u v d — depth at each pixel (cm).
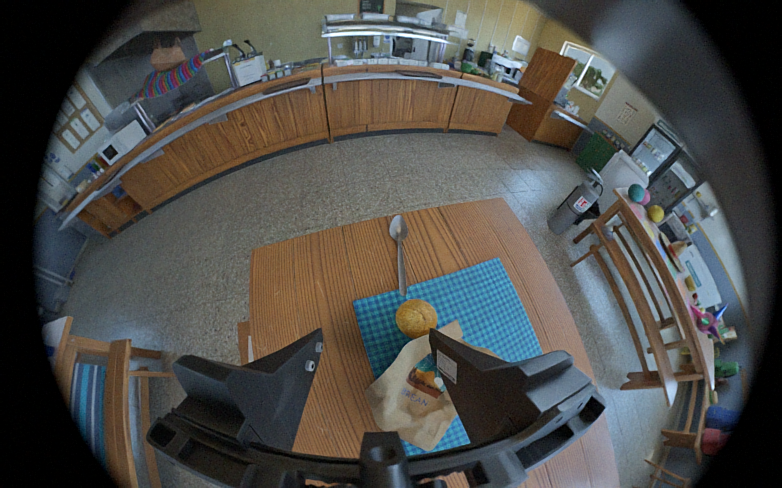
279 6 104.7
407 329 30.5
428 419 23.9
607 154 206.7
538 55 167.9
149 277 81.0
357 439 21.6
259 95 97.3
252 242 118.0
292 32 153.9
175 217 119.7
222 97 90.2
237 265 107.0
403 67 133.4
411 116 191.4
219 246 112.0
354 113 167.7
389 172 168.5
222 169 145.3
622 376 79.8
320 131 171.3
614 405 67.3
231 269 104.6
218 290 94.8
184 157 105.0
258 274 34.8
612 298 122.4
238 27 101.2
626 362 86.3
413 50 369.2
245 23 101.9
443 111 194.3
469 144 219.8
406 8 350.6
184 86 120.1
